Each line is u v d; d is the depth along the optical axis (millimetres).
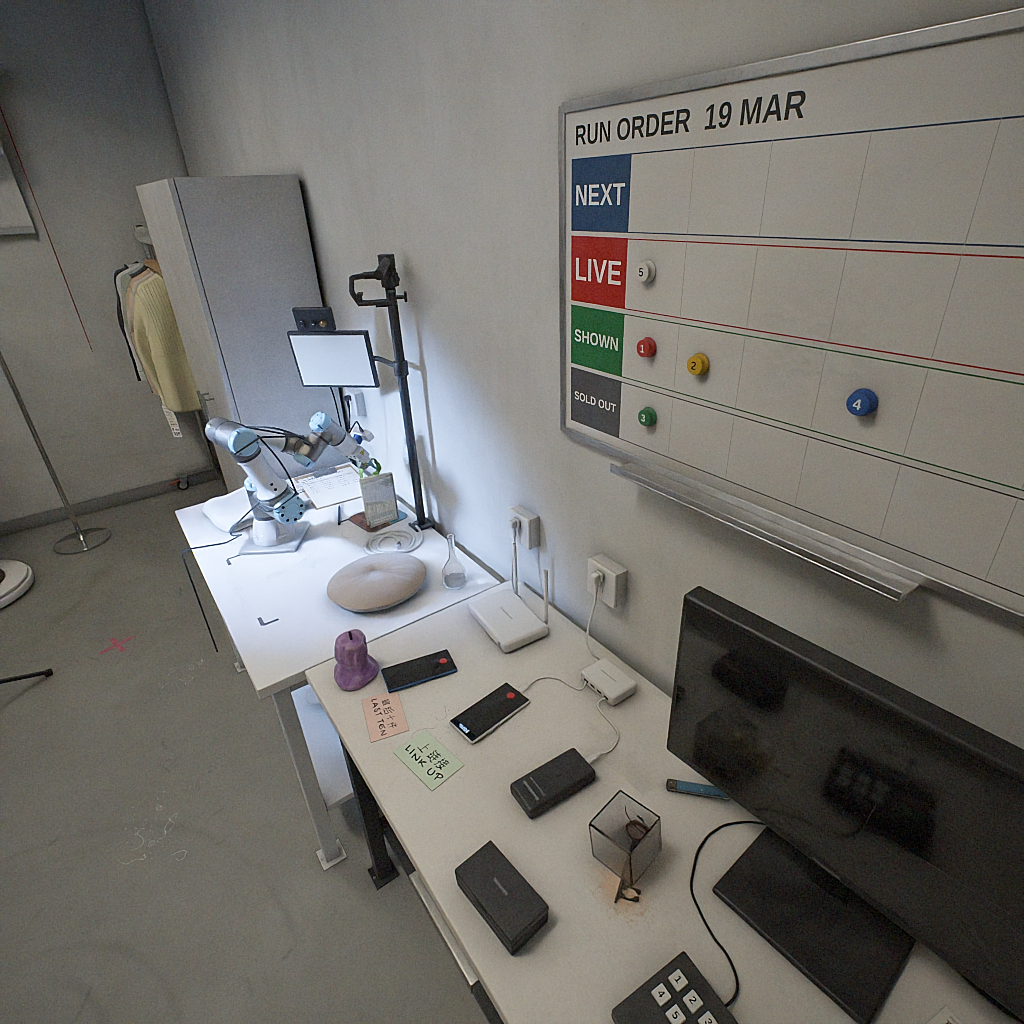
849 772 723
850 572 759
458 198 1326
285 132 2033
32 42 2890
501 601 1477
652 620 1228
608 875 914
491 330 1381
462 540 1881
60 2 2895
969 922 666
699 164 818
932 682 788
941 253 626
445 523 1950
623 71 884
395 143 1472
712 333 884
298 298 2150
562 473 1327
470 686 1276
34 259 3181
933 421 681
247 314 2073
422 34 1249
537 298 1209
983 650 724
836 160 679
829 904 854
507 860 901
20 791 1977
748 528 869
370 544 1855
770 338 812
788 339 791
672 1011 738
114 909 1631
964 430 659
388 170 1541
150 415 3763
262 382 2185
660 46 824
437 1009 1400
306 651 1442
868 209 668
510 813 1013
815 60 662
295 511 1748
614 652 1378
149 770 2028
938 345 654
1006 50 540
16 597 2938
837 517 813
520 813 1012
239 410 2174
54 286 3268
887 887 736
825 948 806
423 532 1922
